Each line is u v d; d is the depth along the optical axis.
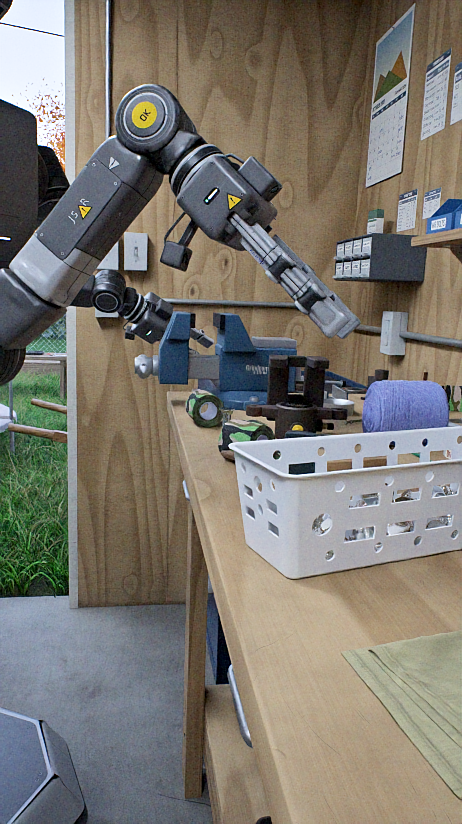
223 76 1.993
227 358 1.180
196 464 0.788
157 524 2.225
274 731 0.310
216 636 1.590
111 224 0.658
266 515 0.490
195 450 0.858
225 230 0.602
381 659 0.366
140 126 0.622
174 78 1.973
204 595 1.329
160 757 1.535
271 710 0.326
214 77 1.989
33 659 1.920
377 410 0.893
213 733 1.304
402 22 1.763
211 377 1.202
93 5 1.903
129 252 2.003
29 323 0.666
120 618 2.180
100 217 0.644
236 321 1.157
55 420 4.858
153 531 2.227
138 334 1.398
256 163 0.611
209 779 1.277
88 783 1.445
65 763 1.210
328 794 0.272
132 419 2.145
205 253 2.082
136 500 2.198
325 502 0.466
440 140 1.542
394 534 0.507
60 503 3.187
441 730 0.312
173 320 1.157
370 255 1.591
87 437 2.134
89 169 0.644
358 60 2.044
